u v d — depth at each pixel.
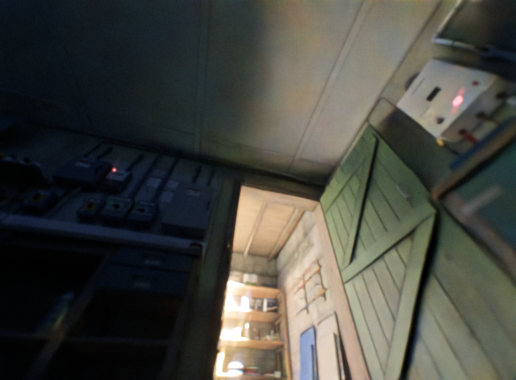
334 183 2.294
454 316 0.981
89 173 1.841
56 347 0.865
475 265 0.941
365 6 1.614
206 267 1.632
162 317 1.328
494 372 0.822
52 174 1.742
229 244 1.806
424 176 1.418
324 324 2.153
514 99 0.990
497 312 0.848
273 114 2.211
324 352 1.976
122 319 1.274
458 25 1.419
